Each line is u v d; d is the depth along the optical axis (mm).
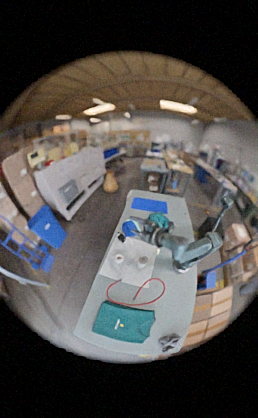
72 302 664
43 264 991
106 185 2407
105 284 451
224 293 312
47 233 1070
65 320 367
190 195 2531
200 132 4679
